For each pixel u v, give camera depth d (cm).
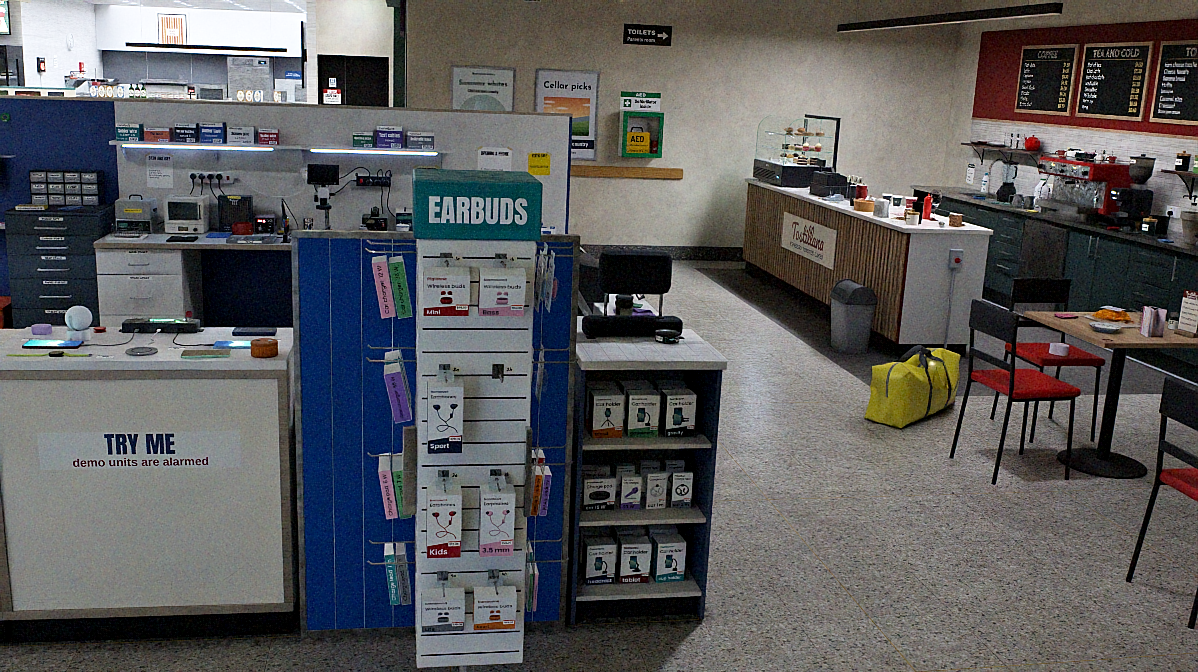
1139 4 863.9
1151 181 849.9
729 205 1153.5
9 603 336.5
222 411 334.7
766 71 1126.0
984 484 526.0
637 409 367.6
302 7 1939.9
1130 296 790.1
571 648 357.9
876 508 490.0
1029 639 375.8
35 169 624.1
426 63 1066.9
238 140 633.6
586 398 376.6
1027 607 399.7
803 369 728.3
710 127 1130.1
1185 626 389.0
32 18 1707.5
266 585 350.5
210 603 348.7
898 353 773.6
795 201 961.7
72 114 627.6
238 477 340.5
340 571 352.5
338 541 350.0
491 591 235.4
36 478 329.8
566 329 346.0
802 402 651.3
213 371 330.3
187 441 335.0
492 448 233.0
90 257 607.9
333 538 349.5
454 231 219.6
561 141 679.4
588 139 1110.5
